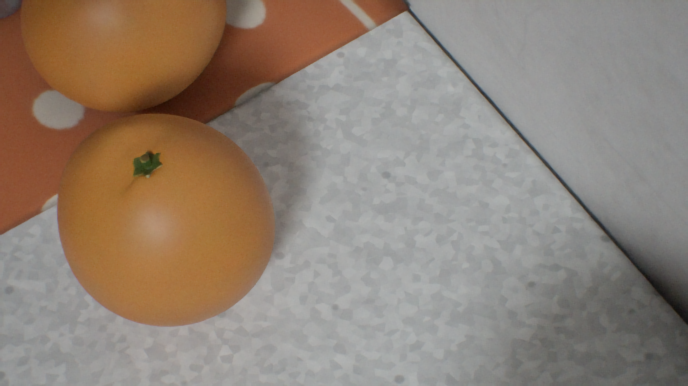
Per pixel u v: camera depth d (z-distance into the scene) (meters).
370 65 0.455
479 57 0.443
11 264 0.423
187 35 0.419
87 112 0.448
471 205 0.425
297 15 0.463
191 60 0.424
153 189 0.372
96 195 0.377
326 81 0.452
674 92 0.359
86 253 0.380
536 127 0.432
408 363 0.399
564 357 0.397
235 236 0.378
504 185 0.428
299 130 0.443
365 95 0.449
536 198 0.425
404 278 0.413
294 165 0.436
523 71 0.423
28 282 0.419
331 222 0.425
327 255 0.419
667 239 0.395
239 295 0.390
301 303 0.411
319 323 0.407
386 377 0.397
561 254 0.414
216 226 0.375
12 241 0.427
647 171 0.387
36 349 0.408
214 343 0.405
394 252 0.418
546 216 0.421
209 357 0.403
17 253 0.425
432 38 0.466
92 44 0.412
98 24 0.410
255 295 0.413
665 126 0.369
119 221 0.374
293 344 0.404
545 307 0.406
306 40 0.458
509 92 0.437
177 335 0.407
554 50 0.401
